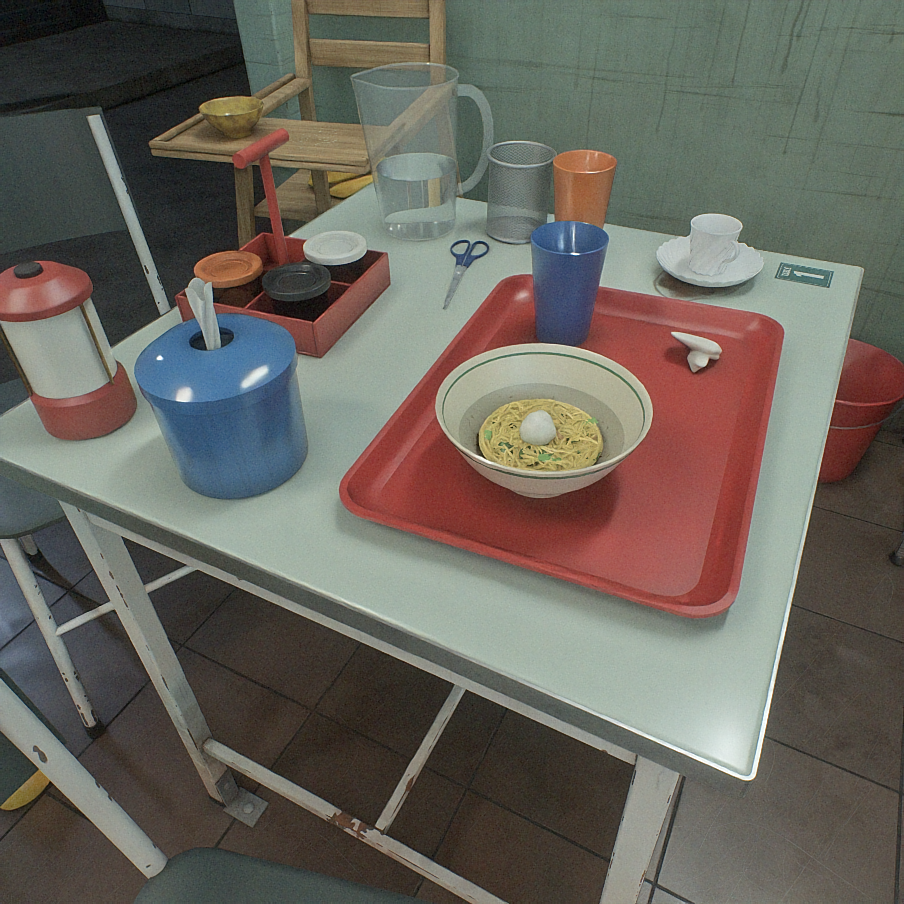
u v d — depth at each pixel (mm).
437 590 533
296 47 1705
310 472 634
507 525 577
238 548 569
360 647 1379
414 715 1272
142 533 612
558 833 1121
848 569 1498
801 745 1219
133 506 607
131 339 806
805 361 745
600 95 1672
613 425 612
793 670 1325
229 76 4532
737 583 505
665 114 1632
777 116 1537
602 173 858
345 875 1084
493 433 603
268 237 910
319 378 742
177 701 972
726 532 558
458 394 616
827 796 1157
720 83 1549
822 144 1530
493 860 1094
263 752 1228
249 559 561
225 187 3158
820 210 1603
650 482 611
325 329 763
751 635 499
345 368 754
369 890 660
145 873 670
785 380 721
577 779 1182
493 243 971
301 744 1237
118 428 686
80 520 750
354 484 596
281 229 792
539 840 1114
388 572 547
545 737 1237
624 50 1596
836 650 1355
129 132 3739
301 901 654
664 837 1114
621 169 1746
